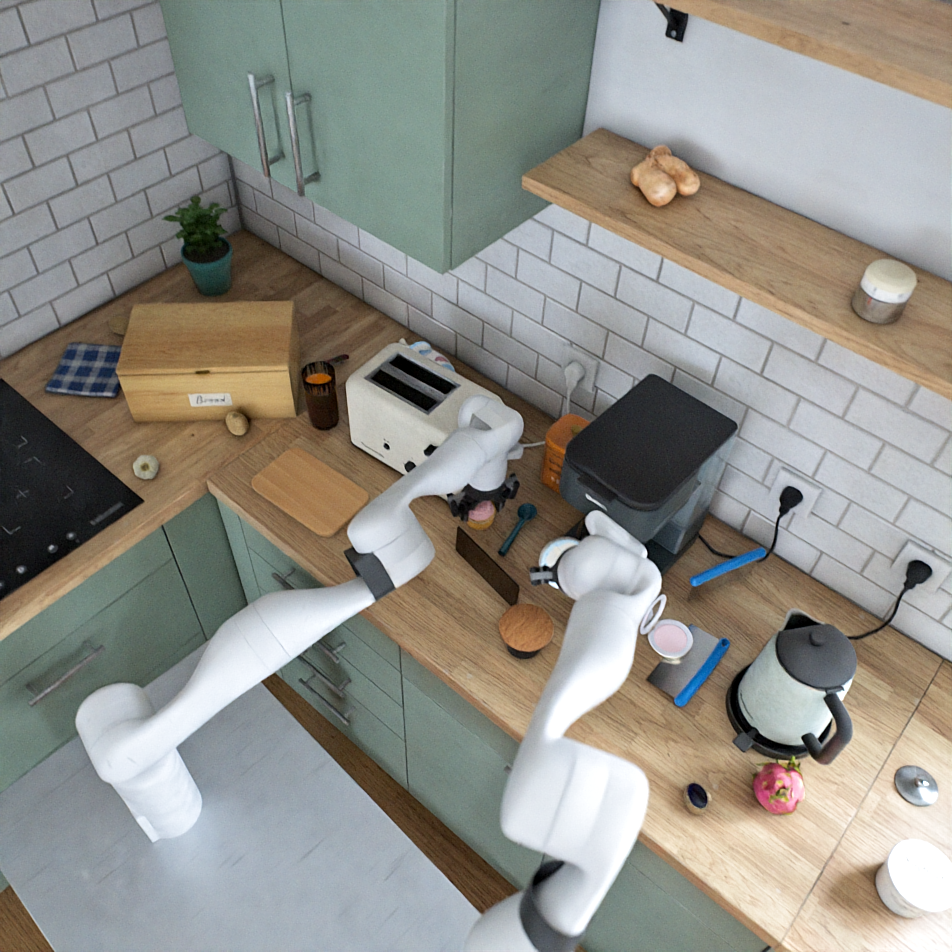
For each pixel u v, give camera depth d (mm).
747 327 1457
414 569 1188
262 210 2231
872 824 1396
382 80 1196
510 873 2040
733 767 1448
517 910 778
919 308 1150
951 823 1401
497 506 1719
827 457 1501
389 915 1274
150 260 2166
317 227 2113
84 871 1297
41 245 1921
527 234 1665
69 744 1419
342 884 1299
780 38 957
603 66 1355
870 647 1601
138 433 1868
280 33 1277
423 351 1945
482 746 1676
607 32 1317
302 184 1392
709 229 1247
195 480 1792
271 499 1754
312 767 1409
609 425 1467
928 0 1008
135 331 1849
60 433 1855
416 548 1187
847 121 1161
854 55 917
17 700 1733
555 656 1566
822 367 1406
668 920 1565
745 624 1622
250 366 1794
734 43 1200
